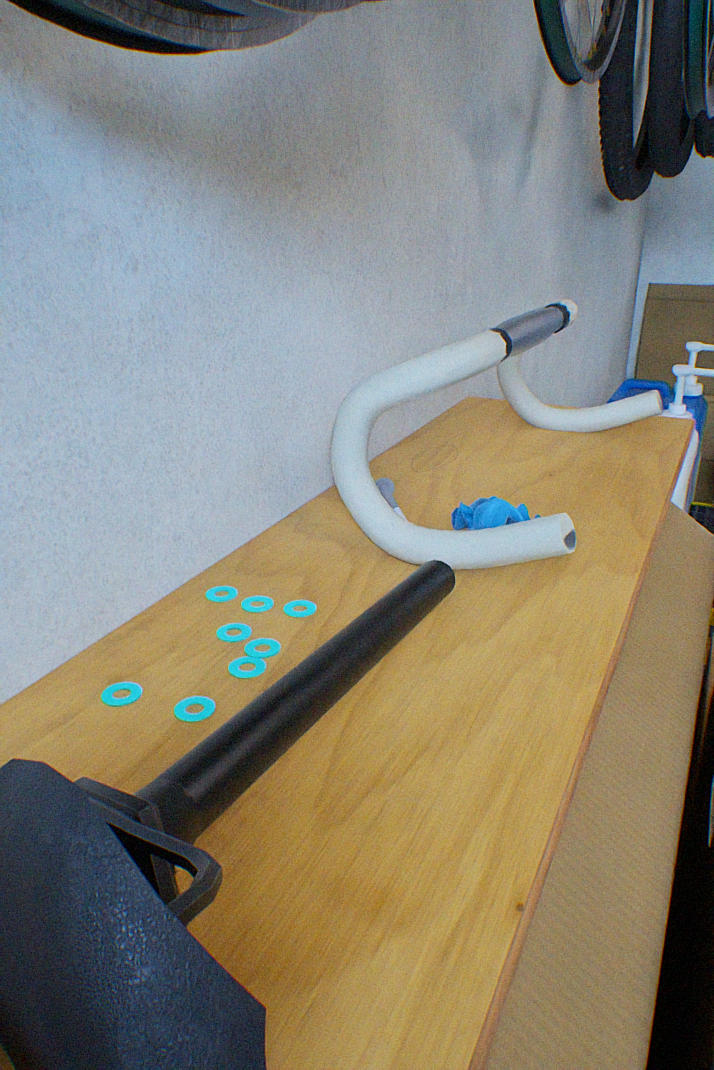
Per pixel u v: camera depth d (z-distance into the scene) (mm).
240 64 537
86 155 431
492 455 857
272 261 612
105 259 456
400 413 902
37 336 421
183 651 488
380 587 568
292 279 643
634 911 466
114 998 150
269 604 542
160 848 227
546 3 829
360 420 584
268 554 621
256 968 288
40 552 448
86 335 452
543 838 346
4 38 374
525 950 407
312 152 639
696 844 877
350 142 692
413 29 767
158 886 253
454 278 989
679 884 1076
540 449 878
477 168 997
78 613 484
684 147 1688
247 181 566
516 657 482
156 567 546
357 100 691
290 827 352
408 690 449
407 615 469
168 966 153
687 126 1812
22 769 192
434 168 872
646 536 653
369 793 372
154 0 346
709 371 1655
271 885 322
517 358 936
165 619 525
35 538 443
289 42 584
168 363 521
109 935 153
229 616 529
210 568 597
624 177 1541
